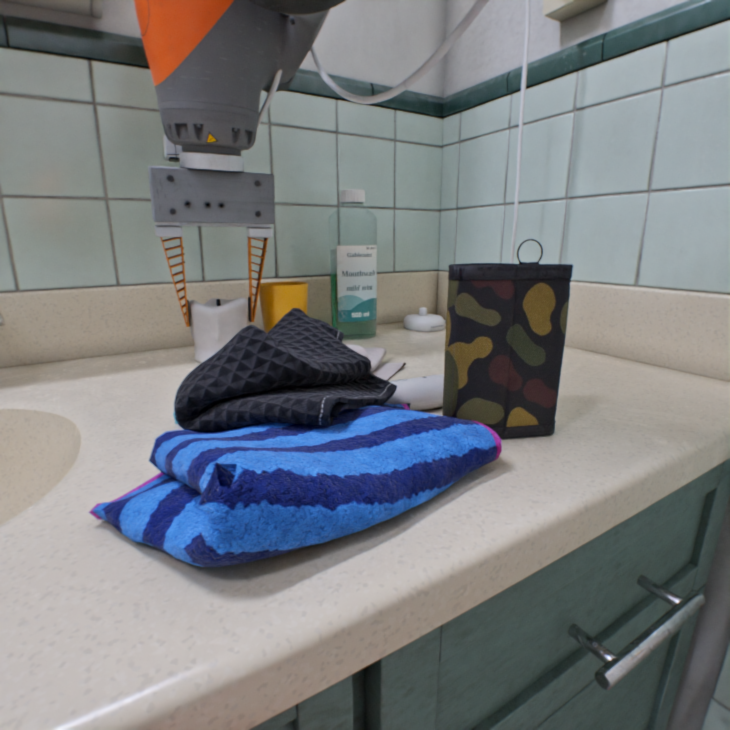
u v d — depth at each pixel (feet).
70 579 0.620
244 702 0.497
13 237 1.676
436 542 0.701
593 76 1.776
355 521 0.679
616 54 1.675
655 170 1.632
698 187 1.526
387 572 0.637
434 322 2.368
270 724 0.643
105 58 1.687
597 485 0.861
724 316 1.478
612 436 1.080
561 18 1.852
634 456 0.976
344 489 0.685
